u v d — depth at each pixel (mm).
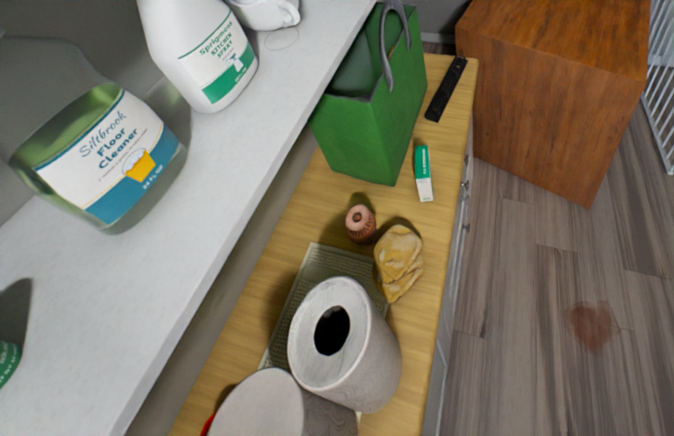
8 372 260
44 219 354
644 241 1476
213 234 331
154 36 371
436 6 2367
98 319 286
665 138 1836
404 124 865
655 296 1332
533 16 1345
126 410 247
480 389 1175
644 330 1259
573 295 1352
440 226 770
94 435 236
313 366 399
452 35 2490
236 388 386
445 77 1094
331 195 843
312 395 411
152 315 285
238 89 459
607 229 1522
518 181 1716
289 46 539
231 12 448
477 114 1596
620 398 1136
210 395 590
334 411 466
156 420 539
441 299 676
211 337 635
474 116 1618
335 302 448
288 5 526
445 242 745
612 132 1241
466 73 1121
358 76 996
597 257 1444
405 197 826
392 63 760
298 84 475
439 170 872
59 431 238
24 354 272
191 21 387
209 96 423
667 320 1275
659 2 1845
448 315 1037
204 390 595
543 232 1532
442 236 754
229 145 407
